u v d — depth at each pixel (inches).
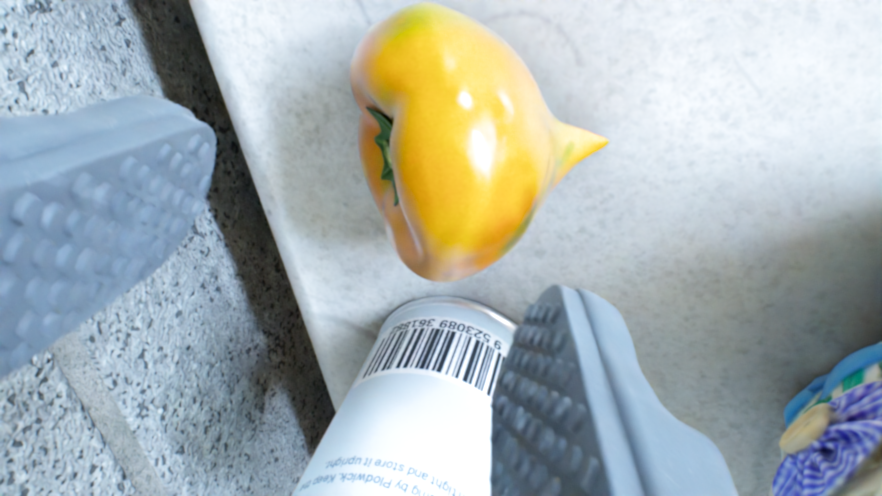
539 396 3.02
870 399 6.63
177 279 12.94
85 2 10.85
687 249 8.82
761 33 7.15
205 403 13.73
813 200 8.01
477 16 7.87
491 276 9.94
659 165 8.28
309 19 8.46
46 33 10.14
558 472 2.49
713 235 8.61
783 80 7.36
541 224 9.20
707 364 9.77
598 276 9.43
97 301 3.06
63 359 10.47
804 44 7.10
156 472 12.43
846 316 8.74
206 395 13.76
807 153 7.72
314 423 18.09
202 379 13.64
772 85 7.42
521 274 9.77
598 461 2.19
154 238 3.46
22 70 9.75
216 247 14.08
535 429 2.89
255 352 15.43
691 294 9.19
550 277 9.66
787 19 7.01
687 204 8.47
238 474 14.80
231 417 14.56
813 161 7.75
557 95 8.13
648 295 9.38
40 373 10.00
